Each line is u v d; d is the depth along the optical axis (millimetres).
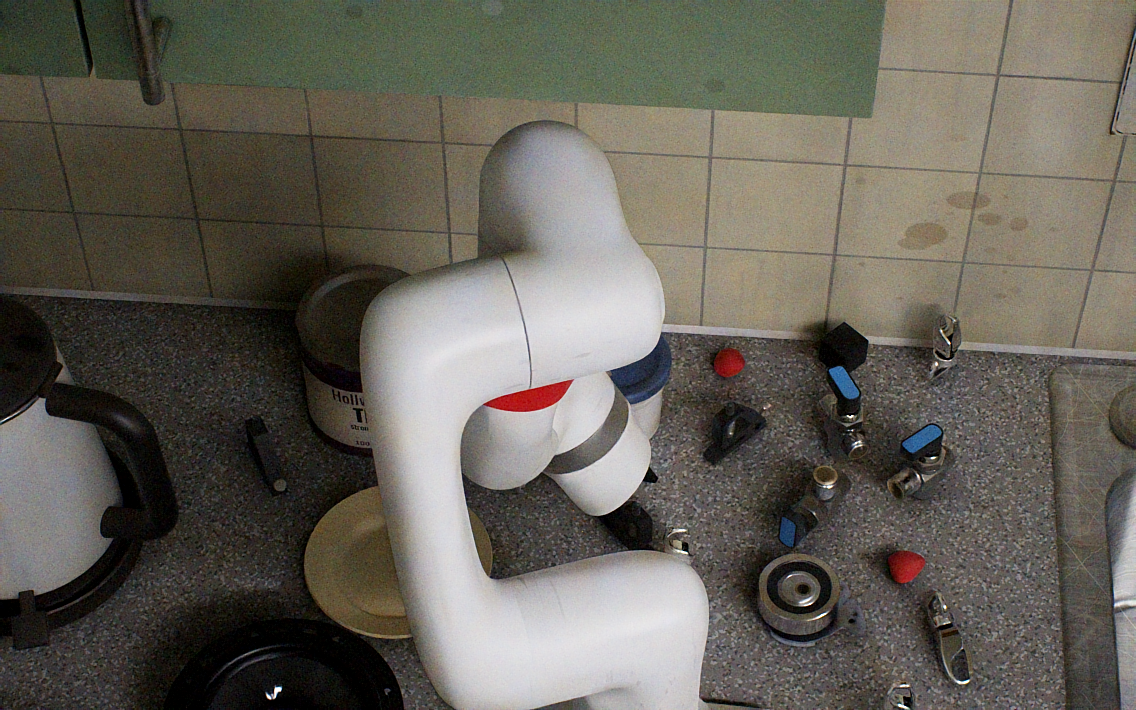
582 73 1240
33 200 1820
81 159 1779
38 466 1597
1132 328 1831
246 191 1792
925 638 1688
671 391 1837
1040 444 1801
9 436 1564
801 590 1684
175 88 1711
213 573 1728
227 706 1588
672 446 1802
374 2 1212
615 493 1602
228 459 1796
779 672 1670
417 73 1250
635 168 1737
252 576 1726
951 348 1810
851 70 1221
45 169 1791
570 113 1698
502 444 1475
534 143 1340
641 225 1786
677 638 1365
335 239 1828
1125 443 1798
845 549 1739
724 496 1771
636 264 1297
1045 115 1659
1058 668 1670
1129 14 1578
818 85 1232
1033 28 1596
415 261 1840
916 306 1832
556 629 1346
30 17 1240
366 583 1716
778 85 1234
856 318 1850
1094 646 1679
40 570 1660
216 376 1849
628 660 1358
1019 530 1748
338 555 1728
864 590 1715
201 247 1848
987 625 1694
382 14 1218
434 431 1285
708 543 1743
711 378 1845
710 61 1225
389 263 1845
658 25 1208
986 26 1598
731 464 1790
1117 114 1649
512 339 1278
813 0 1186
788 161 1718
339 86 1262
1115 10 1576
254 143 1750
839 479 1737
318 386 1752
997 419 1817
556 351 1288
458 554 1314
